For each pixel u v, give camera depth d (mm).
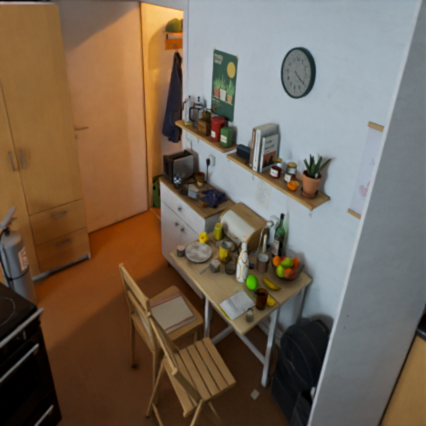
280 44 2163
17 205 2901
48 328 2872
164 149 4437
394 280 1654
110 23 3280
